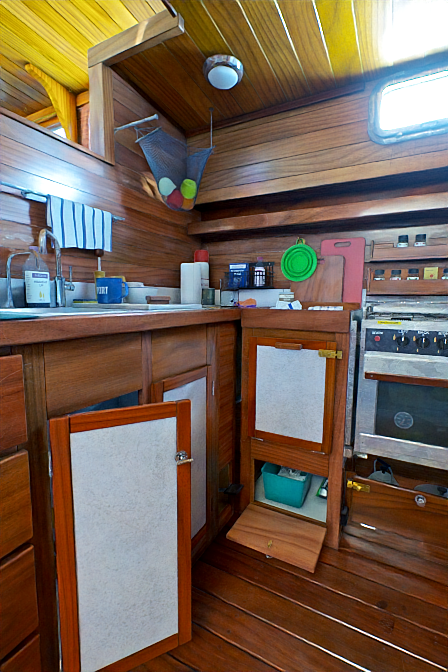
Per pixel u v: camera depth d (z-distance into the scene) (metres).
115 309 1.049
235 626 1.001
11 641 0.612
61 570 0.691
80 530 0.705
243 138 1.747
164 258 1.803
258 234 1.932
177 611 0.836
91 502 0.709
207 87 1.529
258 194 1.738
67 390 0.706
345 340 1.221
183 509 0.807
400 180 1.508
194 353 1.140
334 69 1.388
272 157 1.684
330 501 1.307
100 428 0.697
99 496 0.715
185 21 1.194
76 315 0.690
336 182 1.552
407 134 1.396
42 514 0.673
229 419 1.419
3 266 1.079
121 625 0.771
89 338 0.748
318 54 1.315
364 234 1.665
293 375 1.313
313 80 1.456
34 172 1.148
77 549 0.706
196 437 1.158
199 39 1.268
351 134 1.502
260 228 1.798
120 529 0.745
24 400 0.605
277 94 1.556
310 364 1.276
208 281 1.992
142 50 1.282
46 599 0.693
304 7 1.121
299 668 0.888
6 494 0.587
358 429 1.259
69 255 1.290
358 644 0.952
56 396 0.684
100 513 0.720
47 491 0.679
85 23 1.841
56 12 1.781
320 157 1.574
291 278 1.803
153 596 0.801
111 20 1.815
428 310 1.110
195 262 1.971
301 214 1.643
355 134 1.494
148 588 0.792
